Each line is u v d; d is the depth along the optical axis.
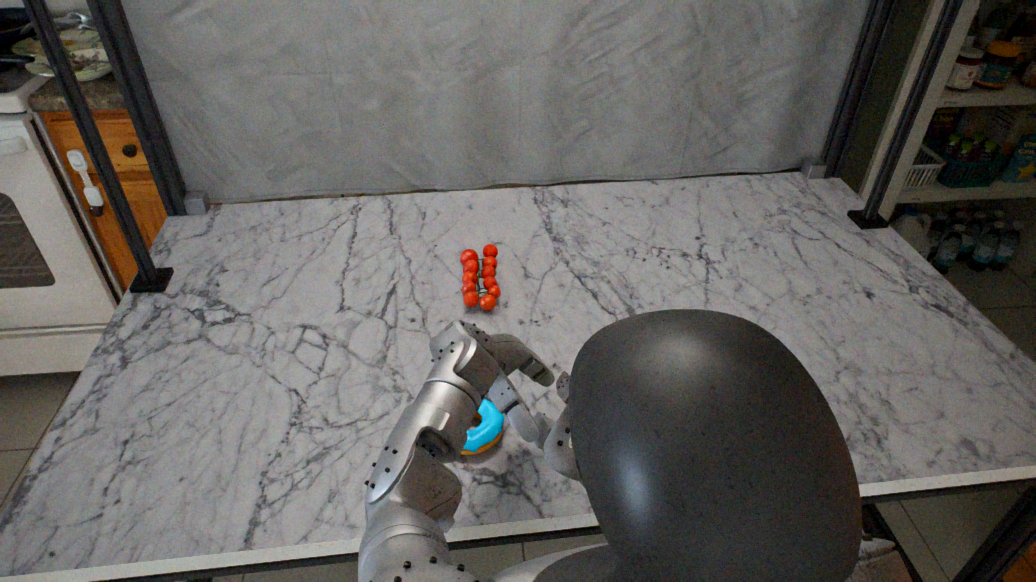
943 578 1.568
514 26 1.290
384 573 0.402
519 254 1.284
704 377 0.257
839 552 0.240
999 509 1.717
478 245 1.308
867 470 0.891
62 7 1.886
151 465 0.889
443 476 0.567
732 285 1.211
